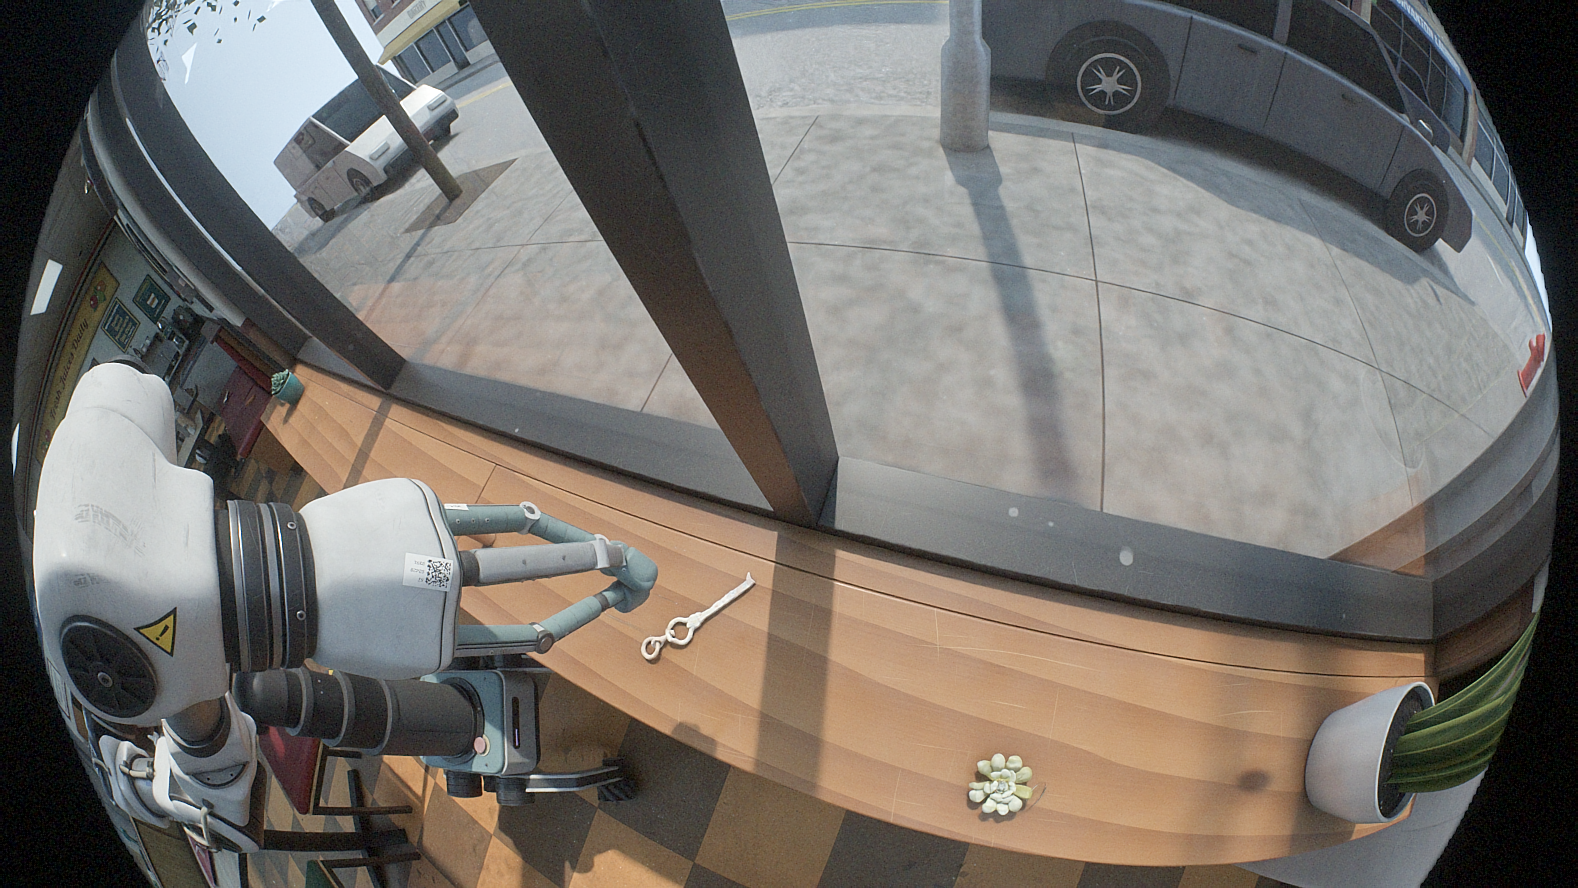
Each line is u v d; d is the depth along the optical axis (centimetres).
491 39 10.1
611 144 13.3
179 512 6.5
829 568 43.9
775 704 38.7
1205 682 30.0
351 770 107.6
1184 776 26.6
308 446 77.9
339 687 51.8
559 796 101.5
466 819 99.4
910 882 78.5
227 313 78.4
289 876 79.7
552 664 44.2
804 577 44.0
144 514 5.0
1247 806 22.4
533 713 86.9
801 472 36.1
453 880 88.3
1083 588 36.2
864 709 37.0
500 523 22.4
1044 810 29.1
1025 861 74.9
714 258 18.4
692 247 16.9
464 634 18.3
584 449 54.8
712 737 38.1
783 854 87.3
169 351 275.9
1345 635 25.3
